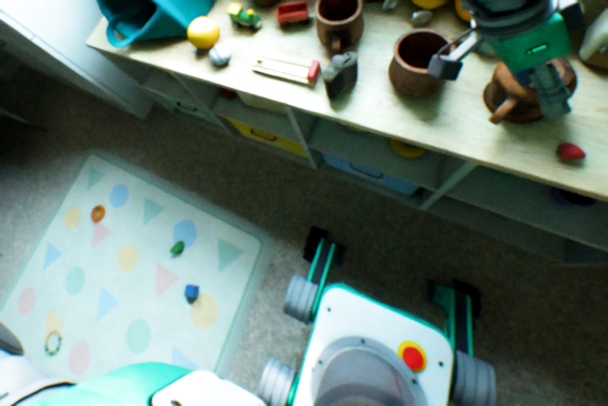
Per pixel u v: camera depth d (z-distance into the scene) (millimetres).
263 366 935
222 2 848
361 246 989
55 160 1662
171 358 1027
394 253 949
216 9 844
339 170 1060
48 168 1654
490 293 827
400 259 936
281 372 663
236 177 1252
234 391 208
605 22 430
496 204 659
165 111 1541
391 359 553
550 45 300
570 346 729
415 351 544
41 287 1329
